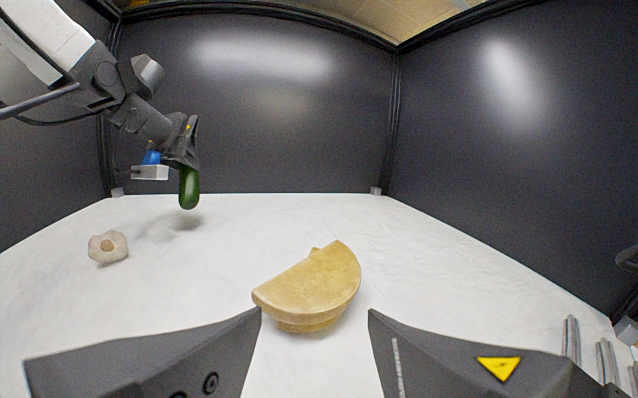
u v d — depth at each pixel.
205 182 0.512
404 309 0.161
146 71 0.123
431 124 0.479
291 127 0.548
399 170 0.661
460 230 0.397
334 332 0.134
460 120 0.369
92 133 0.238
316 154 0.613
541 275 0.153
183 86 0.368
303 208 0.486
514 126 0.219
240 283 0.186
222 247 0.254
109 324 0.063
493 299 0.144
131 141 0.354
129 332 0.069
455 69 0.330
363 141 0.655
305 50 0.450
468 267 0.230
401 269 0.240
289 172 0.604
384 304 0.171
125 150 0.353
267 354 0.103
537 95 0.139
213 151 0.488
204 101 0.416
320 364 0.099
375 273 0.232
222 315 0.133
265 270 0.219
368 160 0.694
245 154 0.530
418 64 0.461
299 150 0.587
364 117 0.618
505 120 0.238
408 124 0.584
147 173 0.182
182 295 0.141
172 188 0.472
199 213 0.367
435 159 0.484
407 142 0.603
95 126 0.243
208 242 0.259
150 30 0.219
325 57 0.480
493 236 0.294
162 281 0.148
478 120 0.313
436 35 0.327
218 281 0.180
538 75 0.117
